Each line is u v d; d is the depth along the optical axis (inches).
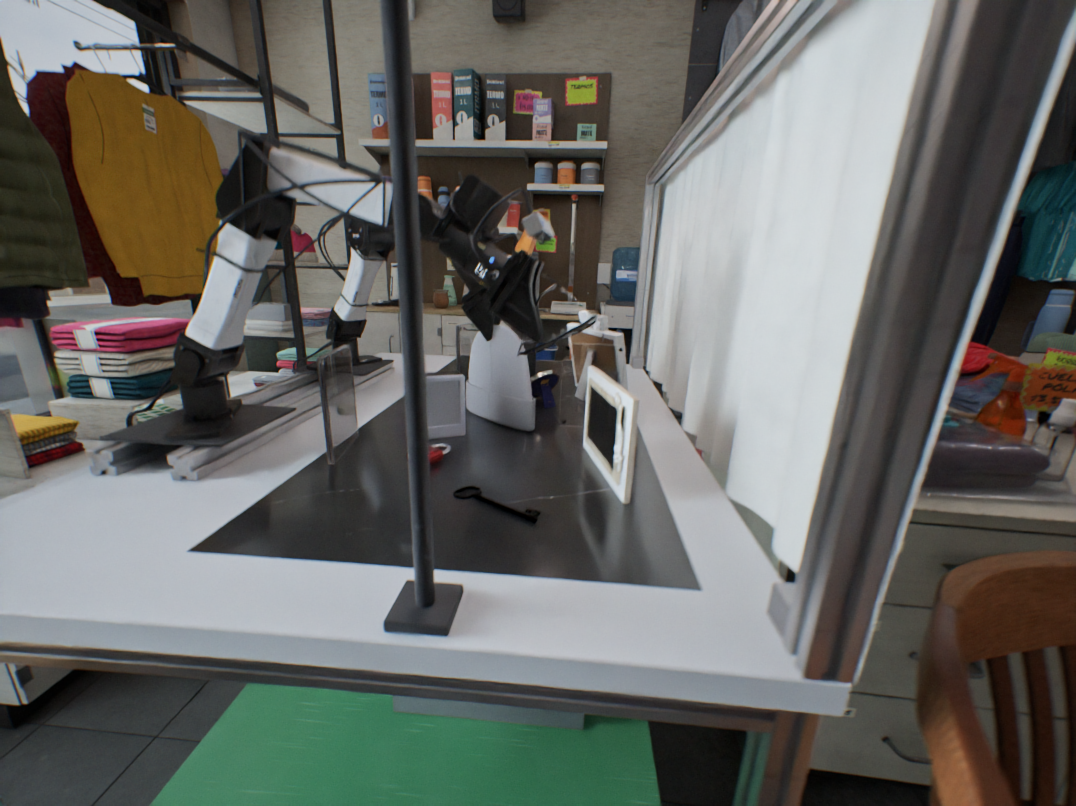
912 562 33.59
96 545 20.85
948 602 18.56
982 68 10.09
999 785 15.41
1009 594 20.50
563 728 36.79
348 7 96.50
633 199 101.27
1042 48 9.94
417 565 16.46
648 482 28.59
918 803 41.13
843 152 18.92
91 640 16.99
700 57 92.63
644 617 17.49
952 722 16.25
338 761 33.94
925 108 11.17
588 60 94.77
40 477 55.16
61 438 59.87
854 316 17.06
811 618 14.67
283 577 19.07
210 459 28.22
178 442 27.98
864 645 14.55
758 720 16.19
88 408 64.92
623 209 102.05
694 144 38.30
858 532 13.45
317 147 104.89
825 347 18.33
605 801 31.95
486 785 32.66
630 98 95.92
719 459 30.96
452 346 97.01
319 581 18.89
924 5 14.40
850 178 17.36
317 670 17.52
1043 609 20.76
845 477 13.25
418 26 96.16
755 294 27.26
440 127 95.91
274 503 24.72
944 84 10.50
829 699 15.18
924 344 11.86
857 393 13.23
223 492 25.80
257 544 21.15
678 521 24.30
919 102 11.23
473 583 19.04
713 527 23.85
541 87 96.57
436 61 97.61
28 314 53.44
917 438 12.49
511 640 16.21
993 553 32.78
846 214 17.39
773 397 23.87
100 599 17.64
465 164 102.28
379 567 19.85
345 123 102.86
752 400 25.15
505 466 30.19
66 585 18.34
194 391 29.91
